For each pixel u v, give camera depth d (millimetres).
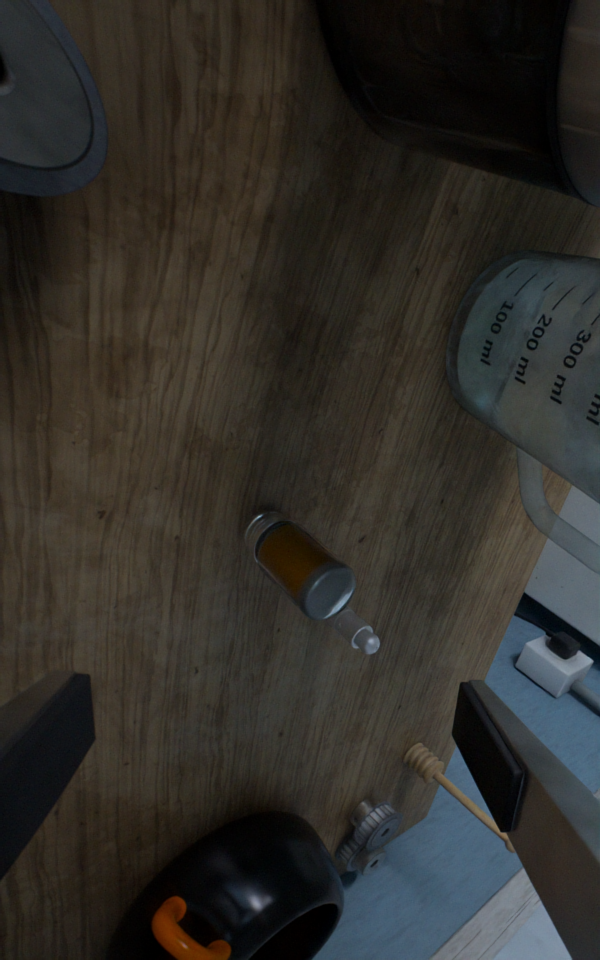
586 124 90
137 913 207
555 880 77
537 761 88
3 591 121
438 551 289
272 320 142
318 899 251
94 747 166
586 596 893
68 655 143
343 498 210
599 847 70
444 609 328
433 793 488
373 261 157
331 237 141
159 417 131
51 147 77
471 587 341
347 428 192
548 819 80
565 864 75
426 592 301
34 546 122
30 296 99
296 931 292
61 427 114
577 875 72
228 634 195
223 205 115
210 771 224
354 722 310
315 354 161
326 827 348
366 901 410
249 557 185
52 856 174
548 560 912
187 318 123
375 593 263
